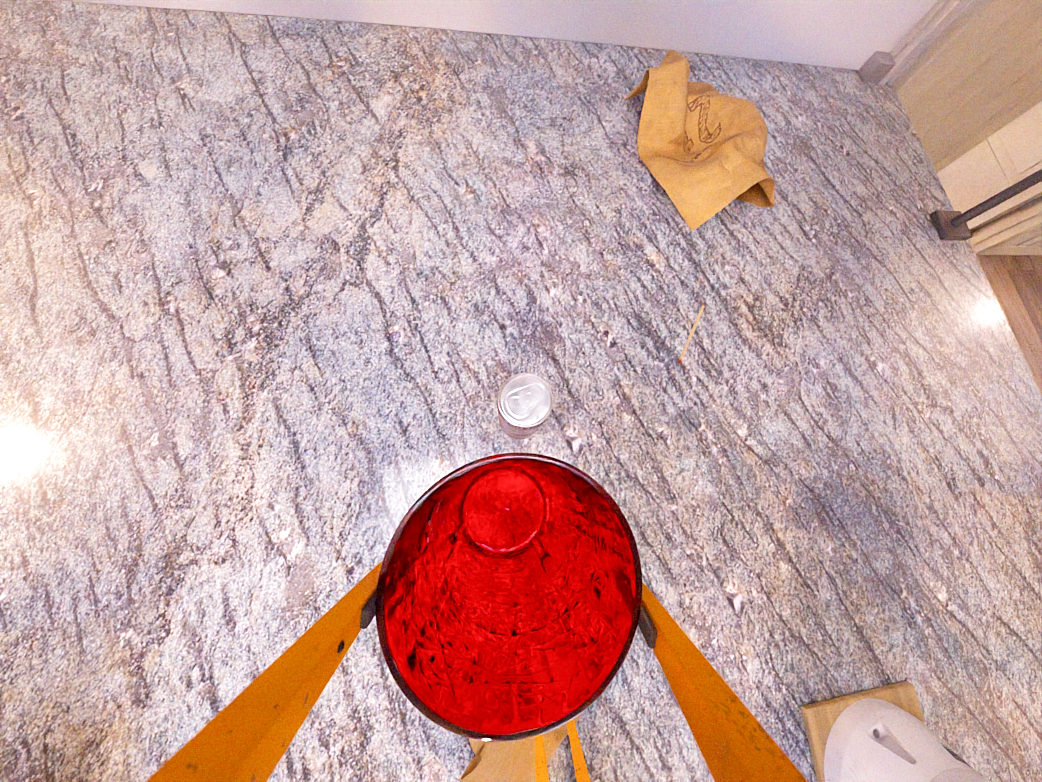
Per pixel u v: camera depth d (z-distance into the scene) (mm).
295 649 70
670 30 608
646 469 421
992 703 398
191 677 314
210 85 489
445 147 511
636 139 565
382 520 369
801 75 669
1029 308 1713
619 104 582
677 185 510
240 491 359
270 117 487
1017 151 1580
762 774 56
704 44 633
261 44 520
